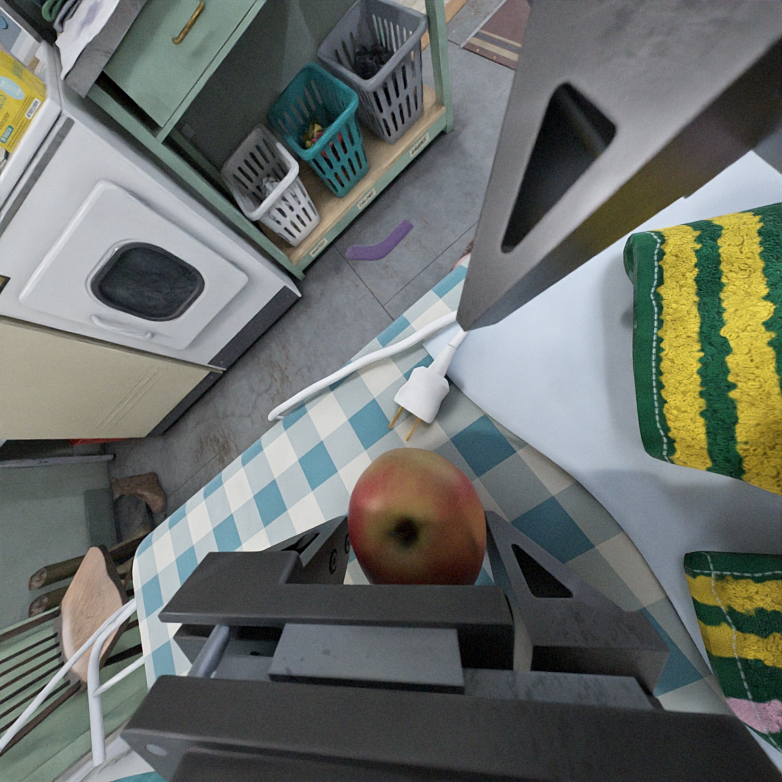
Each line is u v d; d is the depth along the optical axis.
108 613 0.882
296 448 0.178
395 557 0.086
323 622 0.055
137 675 1.118
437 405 0.133
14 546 1.315
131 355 1.102
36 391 1.006
